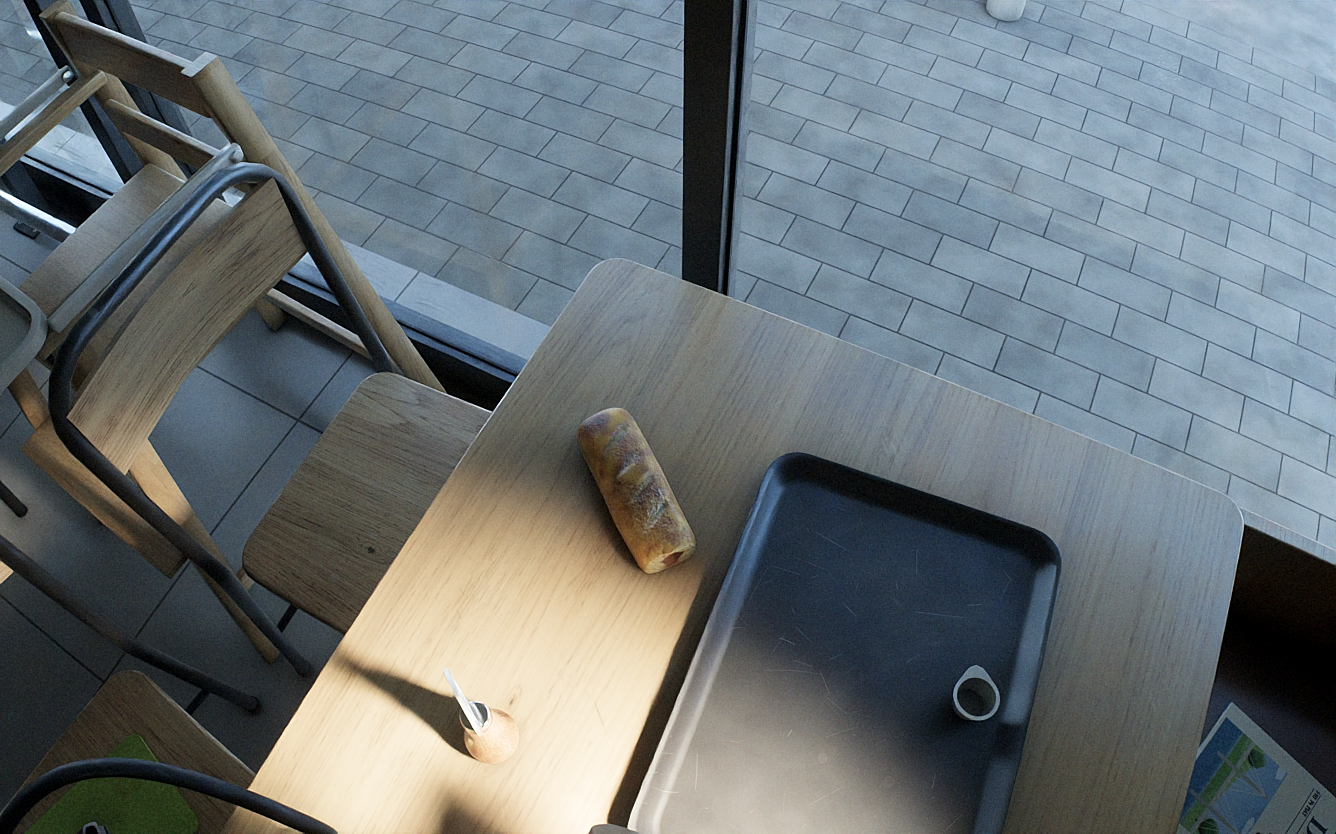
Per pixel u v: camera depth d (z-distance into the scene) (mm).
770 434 849
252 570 1089
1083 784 684
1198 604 757
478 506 815
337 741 709
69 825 920
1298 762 949
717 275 1121
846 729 709
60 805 931
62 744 972
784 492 814
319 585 1079
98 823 924
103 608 1535
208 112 985
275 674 1480
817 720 713
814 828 671
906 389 872
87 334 808
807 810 678
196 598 1547
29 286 1196
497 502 817
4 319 903
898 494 801
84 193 1960
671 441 846
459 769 699
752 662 738
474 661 744
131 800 939
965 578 771
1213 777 943
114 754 966
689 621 760
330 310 1782
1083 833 665
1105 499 811
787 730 709
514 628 758
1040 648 723
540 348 900
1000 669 730
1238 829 912
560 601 770
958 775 688
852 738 705
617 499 780
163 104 1505
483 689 732
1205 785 939
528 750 707
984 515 783
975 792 681
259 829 672
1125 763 691
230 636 1513
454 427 1189
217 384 1777
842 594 766
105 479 878
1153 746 697
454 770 699
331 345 1820
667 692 730
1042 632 731
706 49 849
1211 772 946
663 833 671
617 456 794
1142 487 816
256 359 1806
